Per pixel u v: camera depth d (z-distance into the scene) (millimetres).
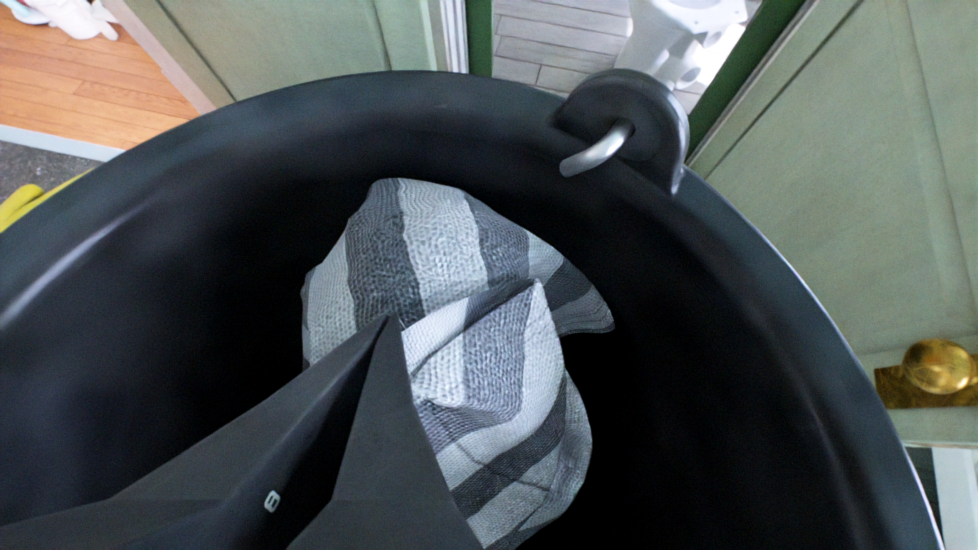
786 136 782
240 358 223
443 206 144
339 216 198
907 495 102
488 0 1049
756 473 138
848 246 578
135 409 176
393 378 76
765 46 987
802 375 120
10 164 451
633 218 152
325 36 943
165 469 56
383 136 161
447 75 148
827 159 657
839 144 637
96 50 1754
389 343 88
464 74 148
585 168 136
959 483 973
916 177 495
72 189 136
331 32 927
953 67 475
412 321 131
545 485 175
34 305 134
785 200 745
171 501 51
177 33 1051
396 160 173
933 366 366
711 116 1214
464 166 173
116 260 149
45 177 446
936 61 499
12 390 135
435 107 151
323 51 987
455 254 136
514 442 146
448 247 134
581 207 166
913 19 544
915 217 486
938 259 450
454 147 164
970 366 349
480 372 116
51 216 134
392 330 94
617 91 119
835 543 110
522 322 133
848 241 580
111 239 144
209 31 1018
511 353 127
